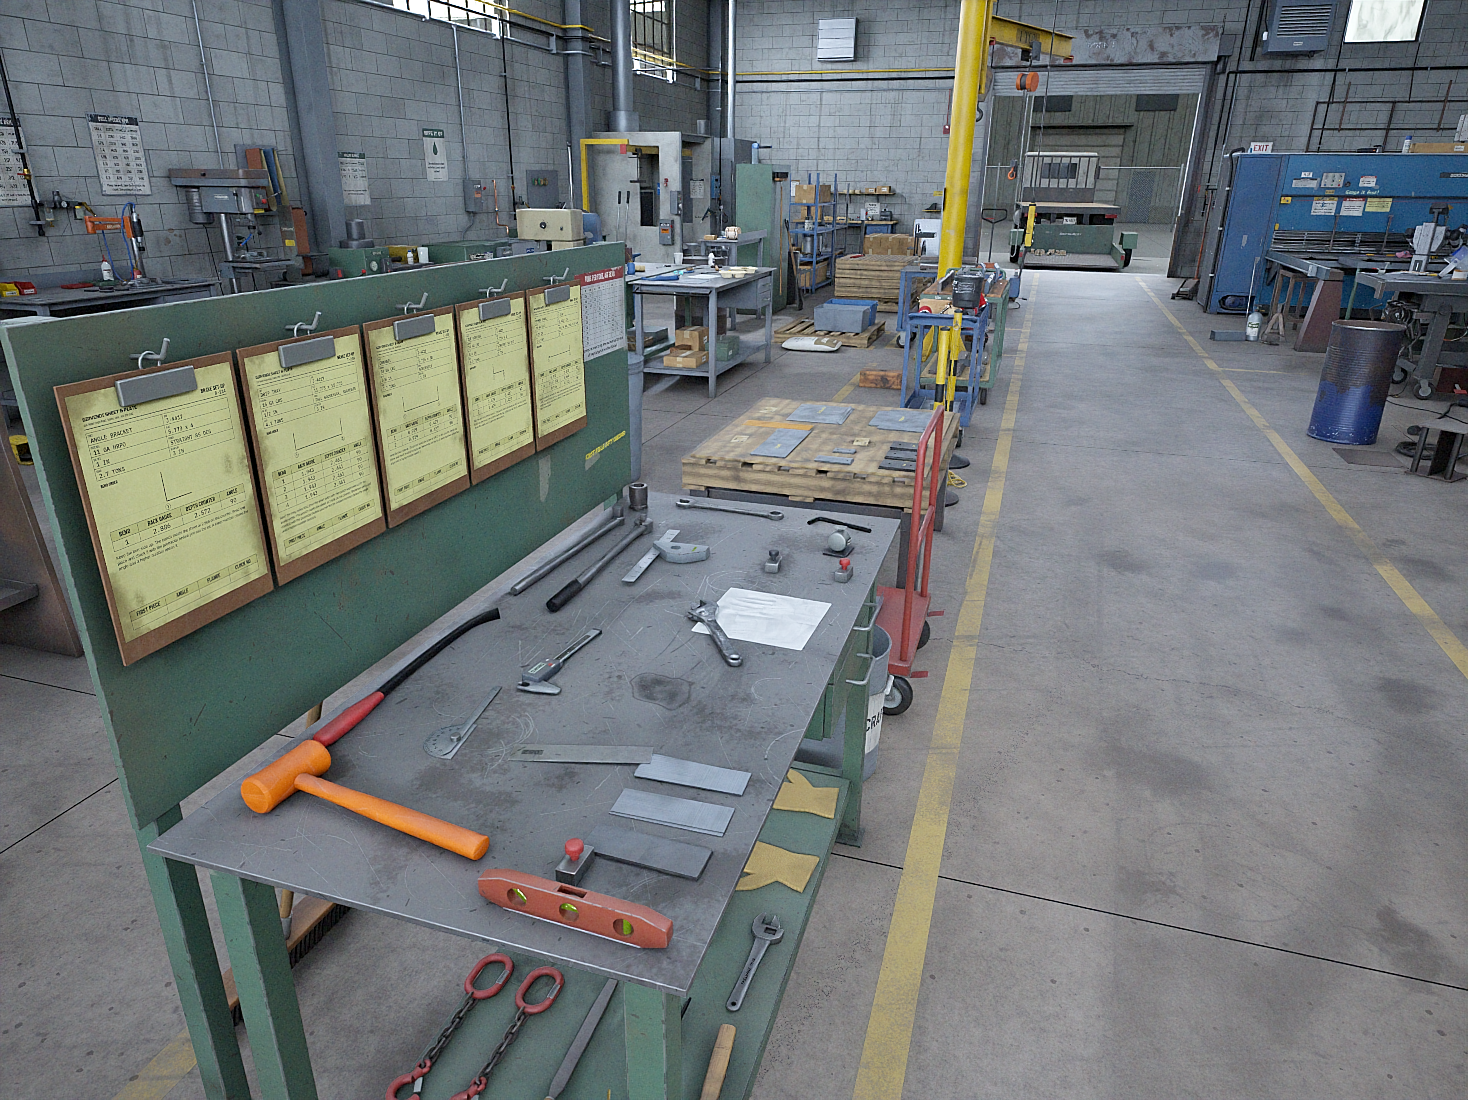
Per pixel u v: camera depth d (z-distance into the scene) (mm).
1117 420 7091
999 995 2074
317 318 1247
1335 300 9825
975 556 4494
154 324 1079
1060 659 3535
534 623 1731
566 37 13297
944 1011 2032
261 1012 1267
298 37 8684
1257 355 9836
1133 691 3318
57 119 6830
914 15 17783
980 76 8556
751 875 2120
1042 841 2559
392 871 1111
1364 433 6463
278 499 1258
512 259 1788
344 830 1180
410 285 1508
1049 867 2462
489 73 11855
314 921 2131
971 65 8375
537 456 1973
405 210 10633
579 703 1470
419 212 10873
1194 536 4779
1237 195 12335
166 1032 1963
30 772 2807
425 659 1581
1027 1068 1904
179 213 7880
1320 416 6584
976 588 4141
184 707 1185
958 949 2197
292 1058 1319
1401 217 11939
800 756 2755
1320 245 12279
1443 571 4378
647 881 1100
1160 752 2964
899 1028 1990
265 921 1235
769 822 2308
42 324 957
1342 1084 1877
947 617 3865
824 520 2260
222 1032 1331
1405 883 2419
